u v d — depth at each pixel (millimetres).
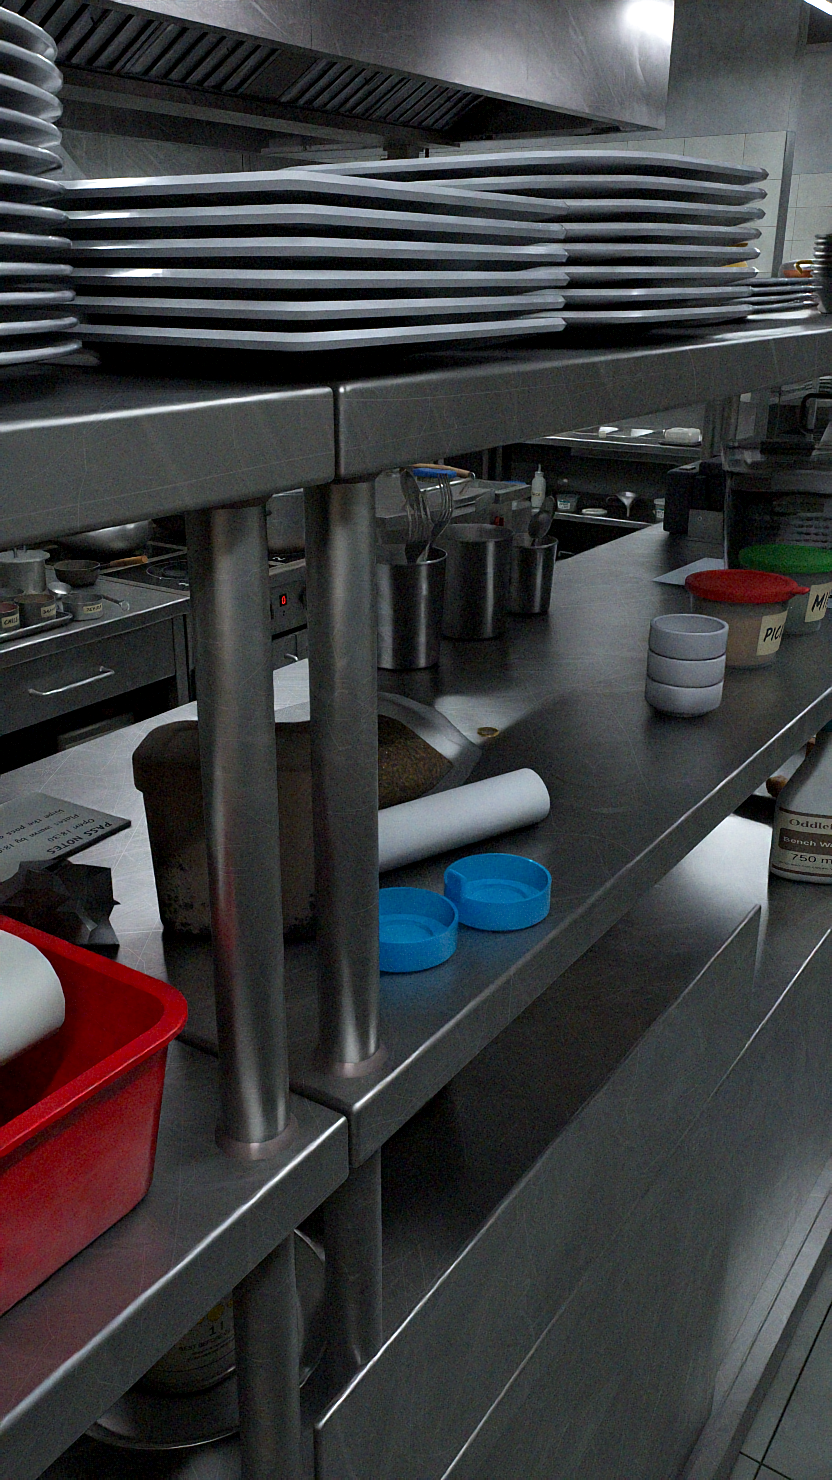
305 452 471
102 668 2832
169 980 713
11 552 3045
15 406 392
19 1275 482
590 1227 973
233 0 2600
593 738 1088
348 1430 690
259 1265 596
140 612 2882
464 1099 1183
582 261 695
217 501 437
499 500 4183
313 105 4092
